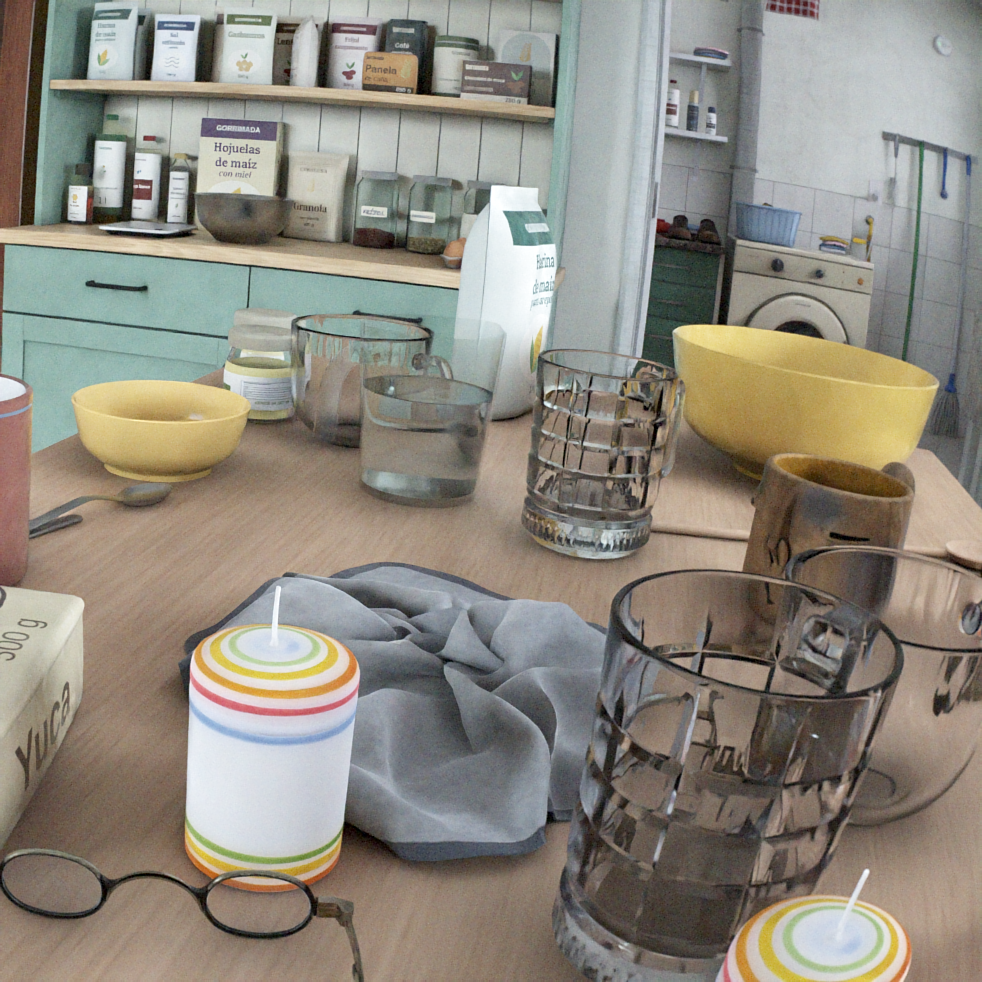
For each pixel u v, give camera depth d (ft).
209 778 1.045
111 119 8.788
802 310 13.160
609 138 7.968
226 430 2.344
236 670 1.027
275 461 2.582
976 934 0.867
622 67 7.808
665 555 2.130
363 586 1.736
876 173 14.416
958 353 14.546
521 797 1.204
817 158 14.686
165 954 0.953
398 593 1.699
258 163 8.541
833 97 14.372
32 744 1.126
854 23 13.943
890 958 0.588
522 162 8.145
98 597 1.755
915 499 2.653
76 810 1.176
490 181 8.253
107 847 1.114
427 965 0.961
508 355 3.096
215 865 1.062
